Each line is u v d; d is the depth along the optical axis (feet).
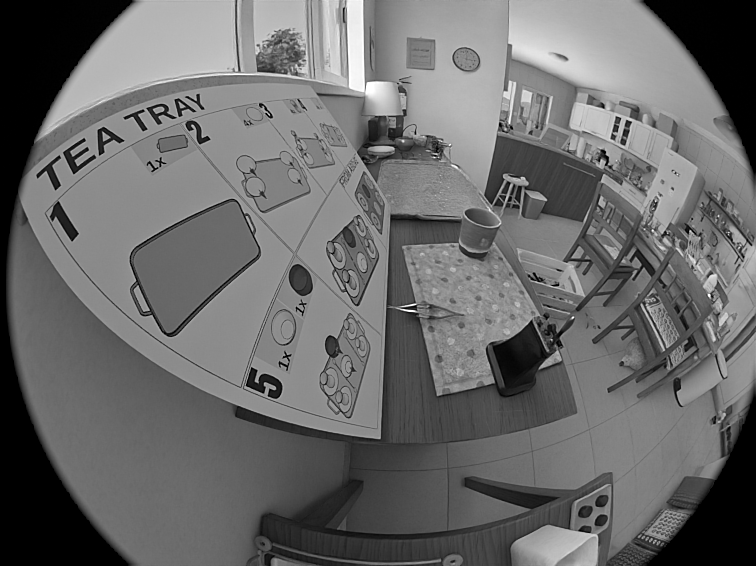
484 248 1.091
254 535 0.389
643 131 3.972
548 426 2.555
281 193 0.498
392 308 0.920
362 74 2.855
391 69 4.346
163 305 0.195
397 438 0.591
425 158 2.417
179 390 0.380
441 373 0.734
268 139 0.482
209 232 0.293
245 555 0.256
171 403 0.336
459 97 4.880
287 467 0.903
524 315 0.895
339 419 0.441
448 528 1.656
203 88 0.255
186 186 0.251
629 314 2.577
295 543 0.424
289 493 0.828
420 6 2.540
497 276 1.069
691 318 1.213
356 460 2.473
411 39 3.490
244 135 0.396
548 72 8.084
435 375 0.730
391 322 0.903
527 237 6.274
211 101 0.287
